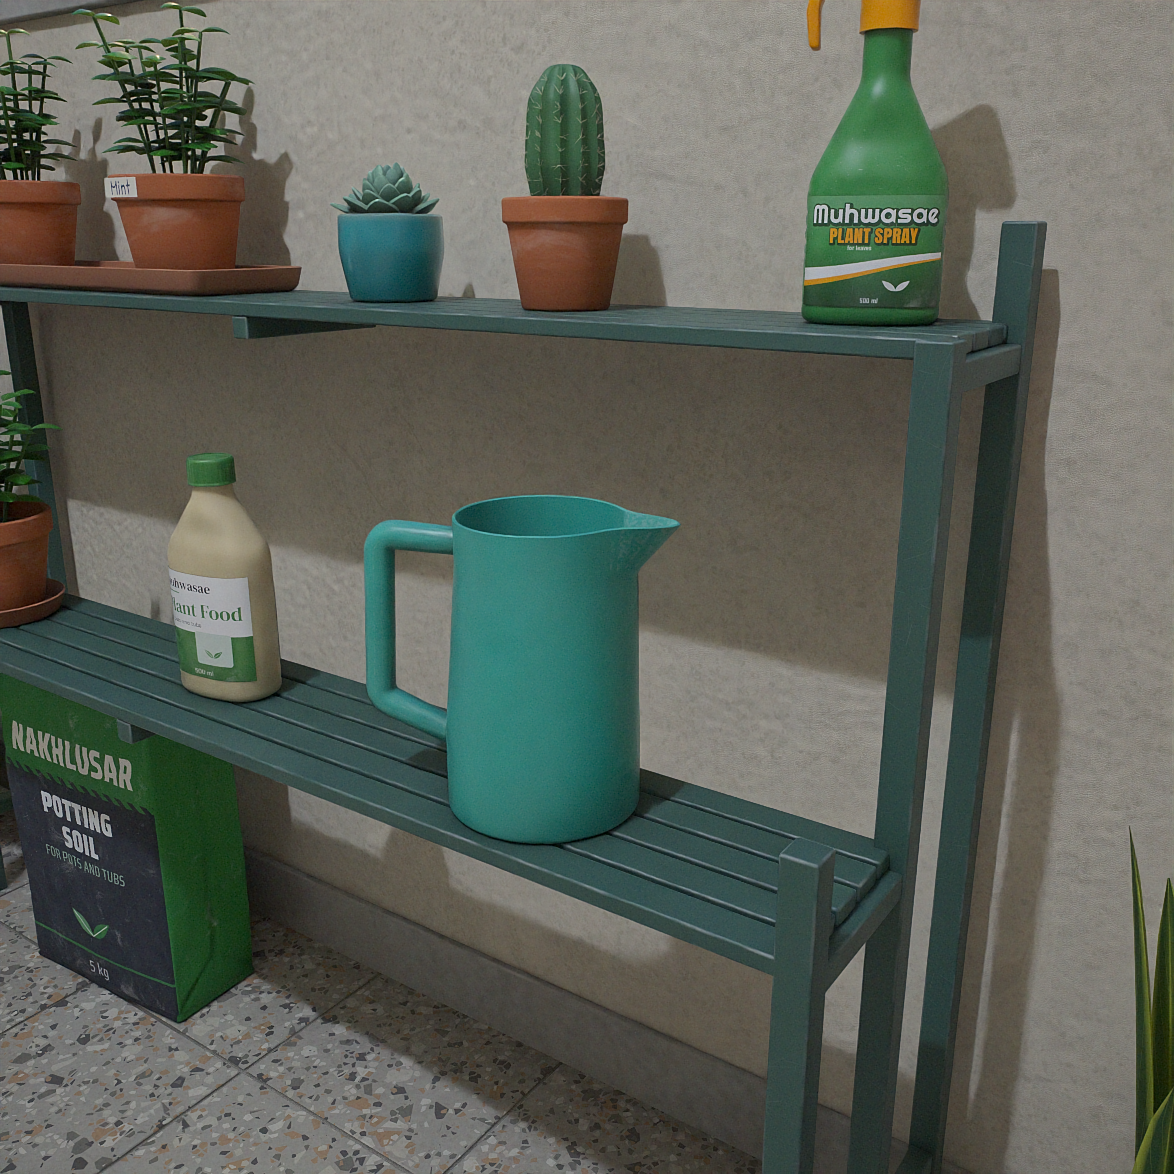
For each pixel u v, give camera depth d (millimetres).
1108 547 742
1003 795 825
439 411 1046
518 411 993
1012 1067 874
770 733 925
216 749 833
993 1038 877
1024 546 773
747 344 673
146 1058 1156
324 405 1131
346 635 1196
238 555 867
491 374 1000
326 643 1218
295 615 1236
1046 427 746
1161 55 660
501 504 739
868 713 871
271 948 1332
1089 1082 840
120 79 982
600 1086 1118
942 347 597
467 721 692
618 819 713
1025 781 813
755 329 669
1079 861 804
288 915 1365
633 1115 1082
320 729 857
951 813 805
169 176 982
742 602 911
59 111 1258
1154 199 680
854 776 891
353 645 1194
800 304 822
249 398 1193
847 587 855
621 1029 1091
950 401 603
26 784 1229
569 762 680
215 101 1032
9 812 1641
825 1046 970
